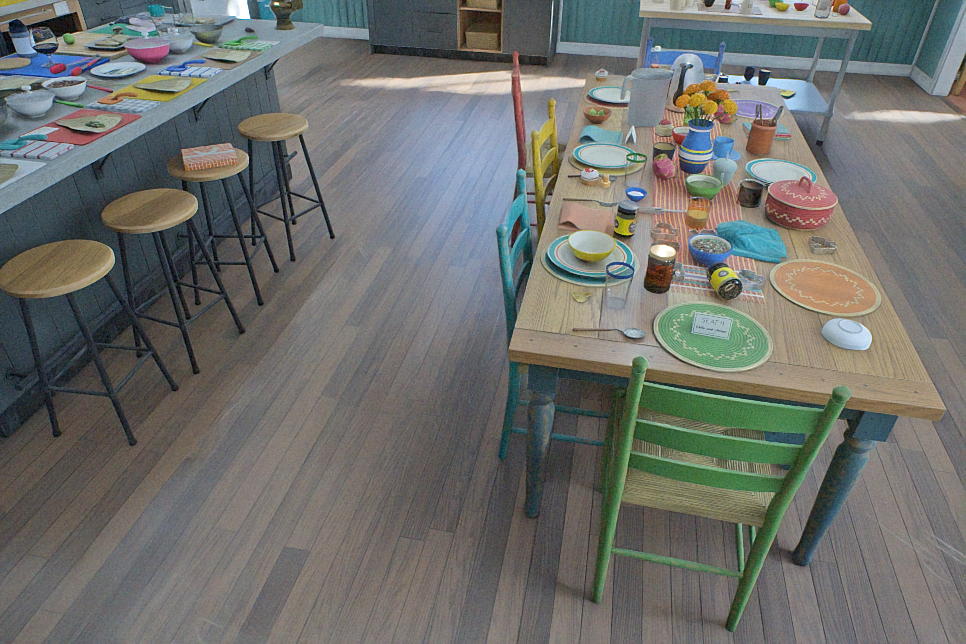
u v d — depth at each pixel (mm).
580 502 2168
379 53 6762
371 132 4913
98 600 1860
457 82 5989
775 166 2532
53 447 2323
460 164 4449
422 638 1787
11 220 2262
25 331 2376
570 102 5574
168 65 2924
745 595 1733
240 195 3654
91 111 2403
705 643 1789
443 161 4486
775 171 2504
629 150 2635
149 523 2072
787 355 1618
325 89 5751
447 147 4697
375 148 4657
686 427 1820
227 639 1775
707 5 4613
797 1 4879
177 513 2105
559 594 1899
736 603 1762
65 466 2254
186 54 3079
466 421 2463
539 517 2116
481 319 2996
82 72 2809
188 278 3234
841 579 1954
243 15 6355
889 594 1917
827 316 1757
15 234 2284
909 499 2201
